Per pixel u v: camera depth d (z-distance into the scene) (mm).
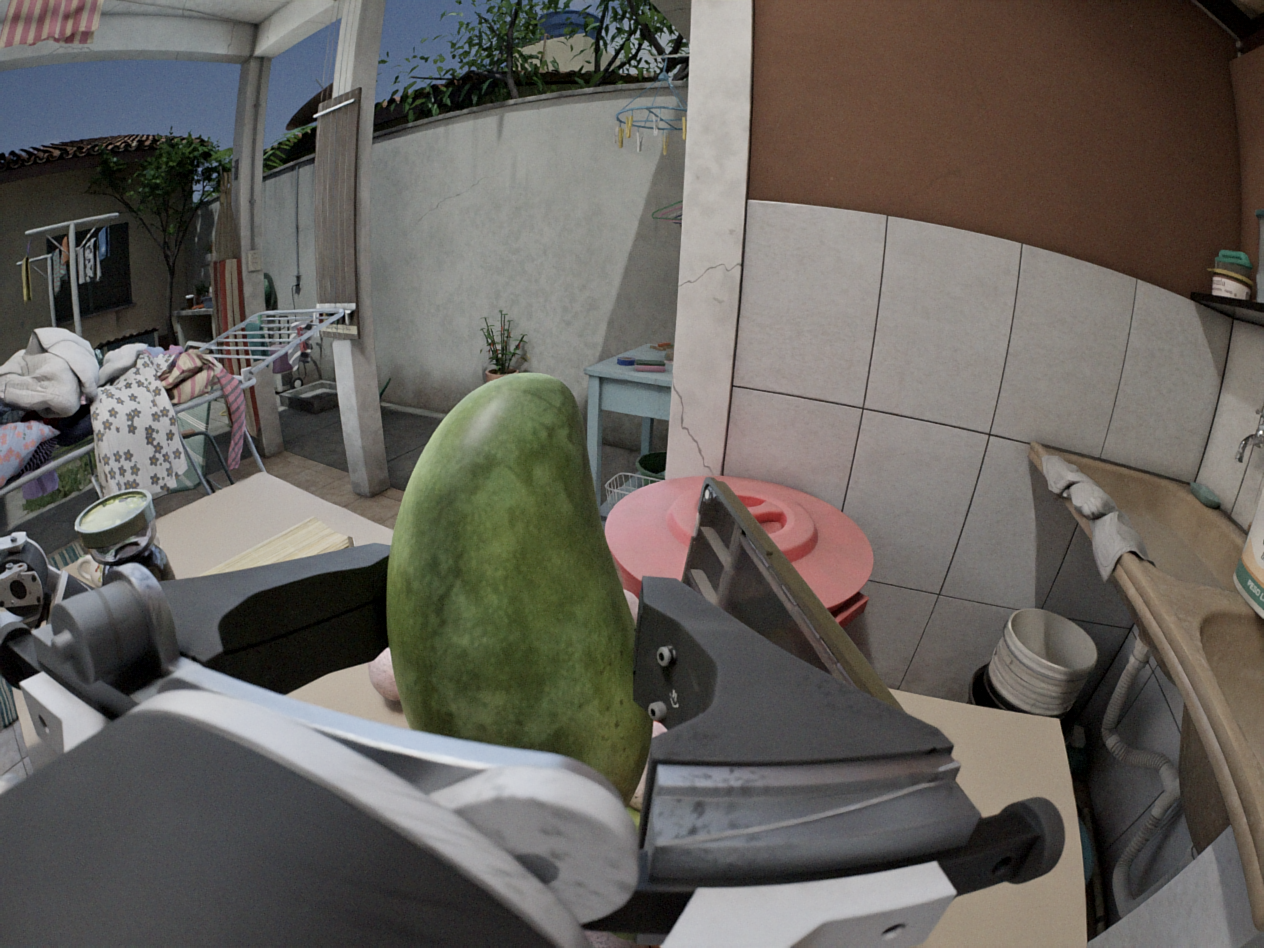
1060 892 217
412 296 3473
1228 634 383
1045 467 874
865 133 940
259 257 2403
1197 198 602
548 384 128
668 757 56
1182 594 435
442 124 2907
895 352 1083
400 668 109
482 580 106
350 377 2194
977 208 898
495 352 3167
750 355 1225
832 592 873
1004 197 860
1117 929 229
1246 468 595
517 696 106
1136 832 606
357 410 2250
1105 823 745
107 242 2227
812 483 1269
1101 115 665
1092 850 641
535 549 113
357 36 1572
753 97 1004
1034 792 318
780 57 940
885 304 1056
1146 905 211
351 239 1907
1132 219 723
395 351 3712
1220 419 709
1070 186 775
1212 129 497
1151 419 837
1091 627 1044
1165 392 799
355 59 1621
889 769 53
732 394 1277
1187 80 482
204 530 659
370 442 2363
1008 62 724
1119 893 449
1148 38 494
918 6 756
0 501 1804
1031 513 1051
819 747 59
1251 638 359
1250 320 551
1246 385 601
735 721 65
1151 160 639
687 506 1073
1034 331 925
